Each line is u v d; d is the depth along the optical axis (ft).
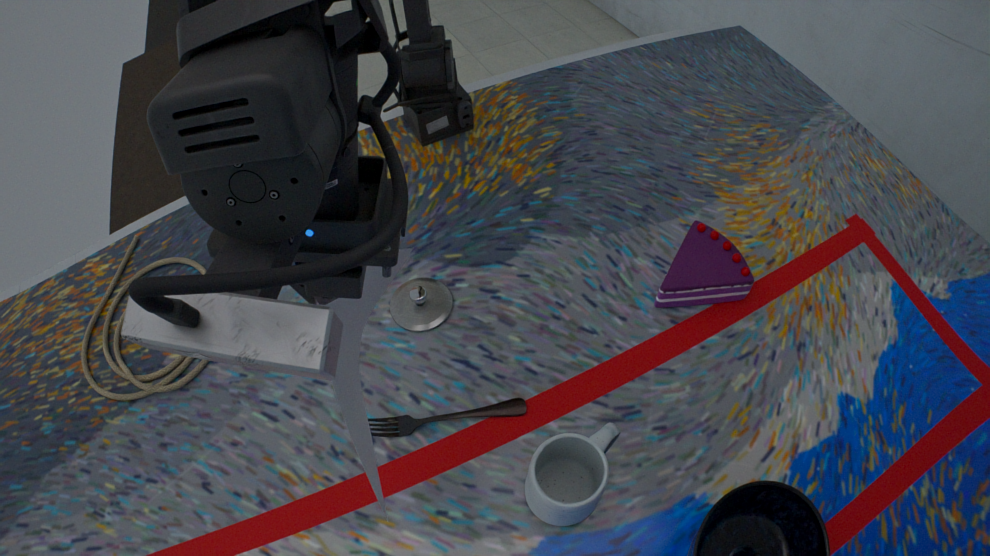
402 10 9.377
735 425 2.046
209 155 0.555
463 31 8.792
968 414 1.952
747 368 2.181
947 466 1.834
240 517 1.904
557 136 2.993
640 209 2.680
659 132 3.001
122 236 2.772
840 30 4.935
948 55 3.991
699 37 3.621
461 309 2.400
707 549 1.761
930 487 1.794
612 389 2.166
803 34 5.473
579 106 3.140
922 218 2.623
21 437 2.068
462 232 2.636
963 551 1.652
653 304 2.376
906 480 1.822
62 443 2.053
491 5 9.319
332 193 0.879
